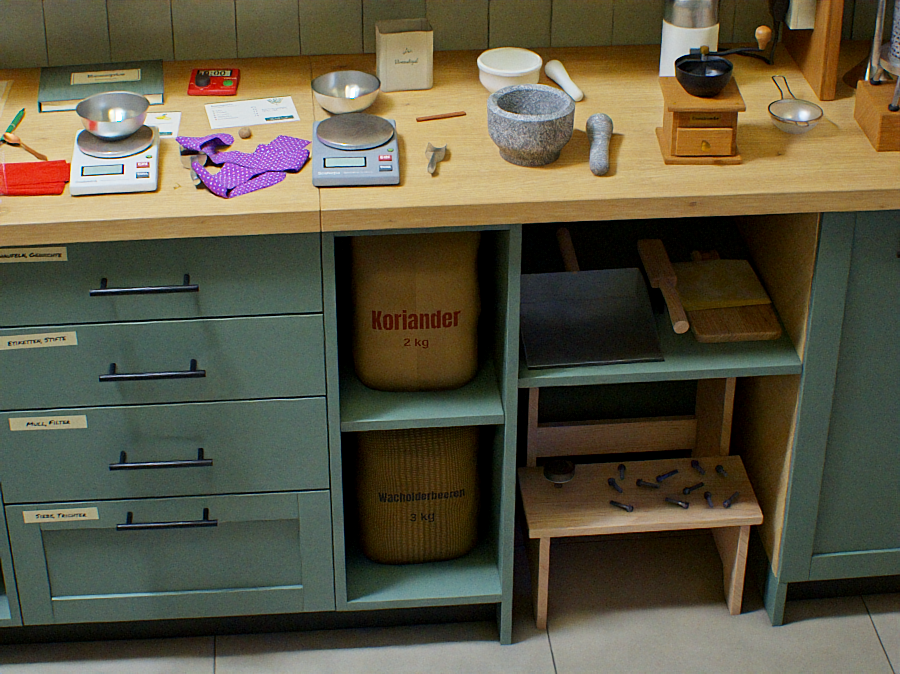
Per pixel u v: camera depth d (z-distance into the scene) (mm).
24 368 2933
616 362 3089
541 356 3102
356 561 3340
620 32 3373
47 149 3001
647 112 3134
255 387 2994
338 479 3103
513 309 2968
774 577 3339
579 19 3352
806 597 3433
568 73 3275
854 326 3059
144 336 2925
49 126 3078
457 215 2849
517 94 2991
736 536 3327
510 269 2930
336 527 3154
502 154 2969
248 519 3127
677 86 2976
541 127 2892
